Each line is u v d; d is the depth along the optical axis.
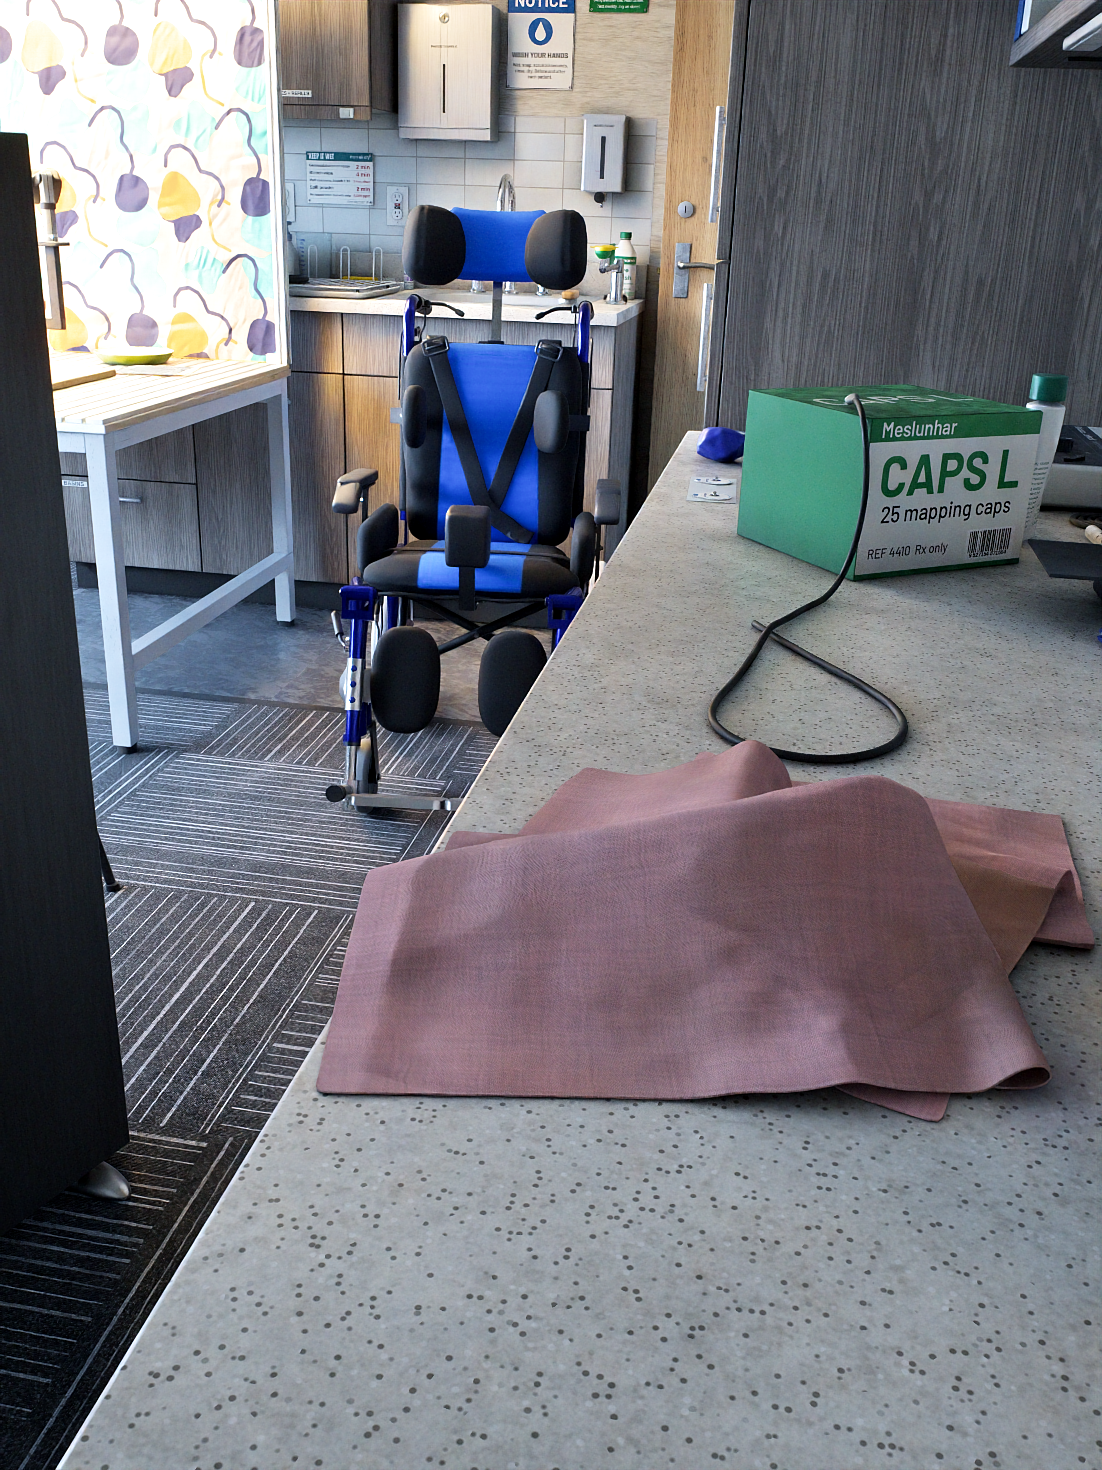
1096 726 0.792
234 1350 0.345
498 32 3.871
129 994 2.095
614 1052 0.470
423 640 2.406
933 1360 0.349
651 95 3.874
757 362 1.775
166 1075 1.907
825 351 1.754
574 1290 0.368
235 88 3.418
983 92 1.613
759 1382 0.341
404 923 0.524
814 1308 0.365
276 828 2.658
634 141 3.926
